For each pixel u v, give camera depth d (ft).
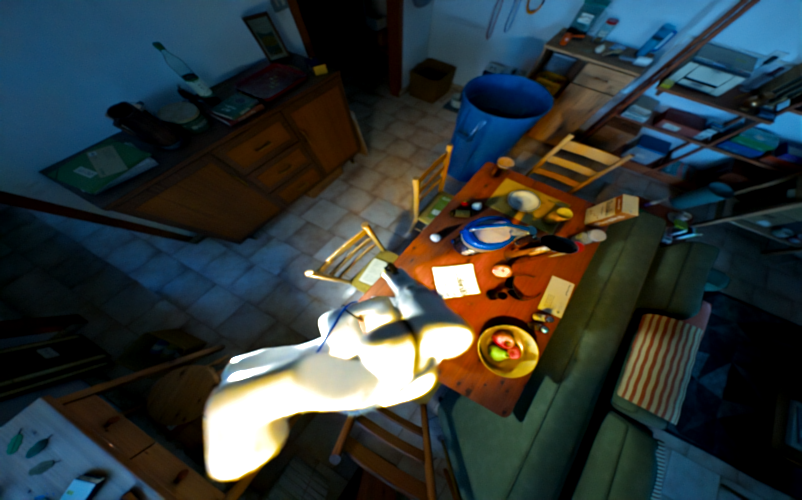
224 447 0.748
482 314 2.602
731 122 5.210
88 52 2.445
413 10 5.572
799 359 4.368
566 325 2.716
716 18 4.129
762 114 4.220
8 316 4.313
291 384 0.777
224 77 3.529
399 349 0.711
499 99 4.866
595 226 3.119
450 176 6.379
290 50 4.006
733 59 4.173
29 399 3.314
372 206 5.880
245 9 3.186
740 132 4.824
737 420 4.312
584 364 2.310
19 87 2.275
